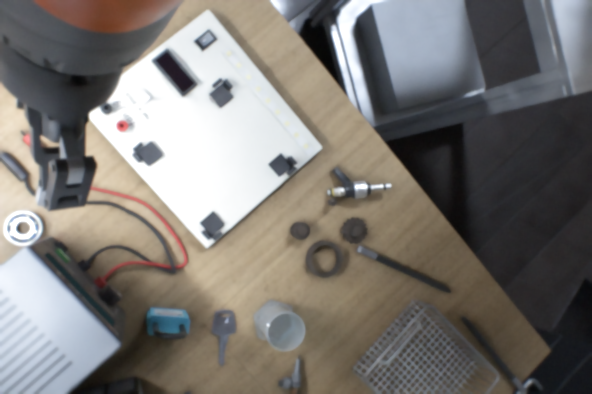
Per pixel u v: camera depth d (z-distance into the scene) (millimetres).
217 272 657
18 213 597
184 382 647
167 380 642
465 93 1461
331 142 694
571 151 1795
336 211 694
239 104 654
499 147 1732
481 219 1713
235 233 663
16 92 346
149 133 629
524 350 757
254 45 672
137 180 637
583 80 753
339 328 693
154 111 631
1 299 470
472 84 1429
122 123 614
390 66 1375
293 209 681
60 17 261
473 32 1715
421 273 721
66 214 618
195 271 651
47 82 330
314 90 689
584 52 754
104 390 608
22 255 474
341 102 698
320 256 688
